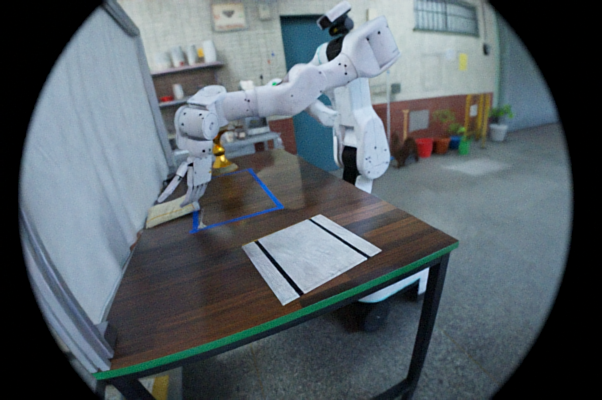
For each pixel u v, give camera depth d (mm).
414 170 3286
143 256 625
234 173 1262
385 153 1020
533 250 1502
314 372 1053
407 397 795
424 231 565
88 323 315
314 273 483
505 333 1028
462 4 3325
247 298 447
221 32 2508
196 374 1094
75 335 284
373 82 3336
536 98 4864
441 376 932
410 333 1158
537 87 4765
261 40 2677
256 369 1098
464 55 3716
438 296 583
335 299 430
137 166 901
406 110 3498
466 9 3382
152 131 1292
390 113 3608
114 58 838
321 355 1127
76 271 393
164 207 894
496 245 1637
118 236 605
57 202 384
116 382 344
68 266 372
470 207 2183
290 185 981
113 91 786
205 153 666
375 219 648
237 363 1136
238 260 560
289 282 469
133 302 465
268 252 570
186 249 633
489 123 4493
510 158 3263
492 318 1127
